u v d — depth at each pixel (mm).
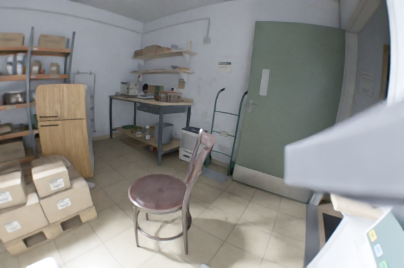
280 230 1186
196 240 1060
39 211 642
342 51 1097
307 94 1391
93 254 740
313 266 647
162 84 2812
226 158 2345
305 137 1476
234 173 1985
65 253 655
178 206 817
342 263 403
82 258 679
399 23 249
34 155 1472
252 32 1795
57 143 1257
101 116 2735
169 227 1155
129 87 2659
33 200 627
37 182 655
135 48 2926
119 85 2897
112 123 2986
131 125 3191
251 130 1780
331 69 1206
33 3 1023
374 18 888
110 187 1510
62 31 1623
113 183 1591
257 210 1466
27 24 1104
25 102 1330
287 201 1623
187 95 2542
